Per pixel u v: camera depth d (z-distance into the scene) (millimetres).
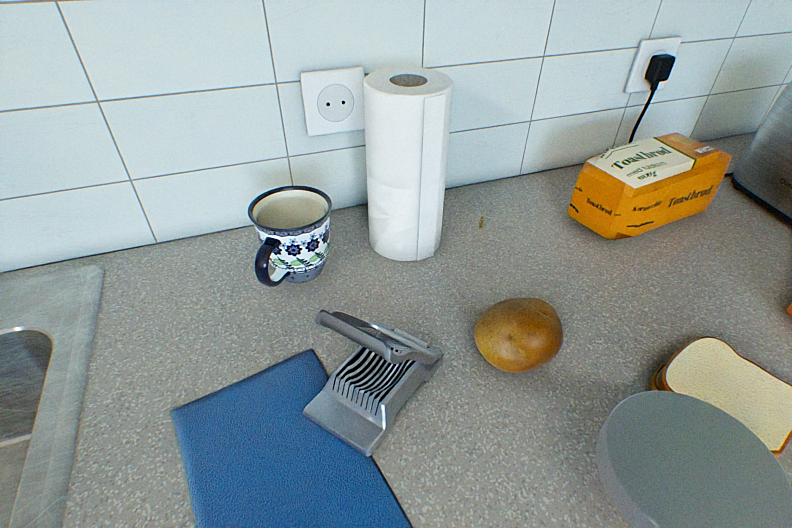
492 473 407
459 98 684
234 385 467
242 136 601
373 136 530
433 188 565
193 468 401
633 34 727
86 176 561
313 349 509
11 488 554
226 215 662
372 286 590
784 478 328
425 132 509
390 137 515
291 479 396
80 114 519
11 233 570
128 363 489
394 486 396
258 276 514
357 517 374
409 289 587
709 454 341
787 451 430
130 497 385
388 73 537
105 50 492
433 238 618
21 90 486
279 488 390
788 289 604
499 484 400
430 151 529
